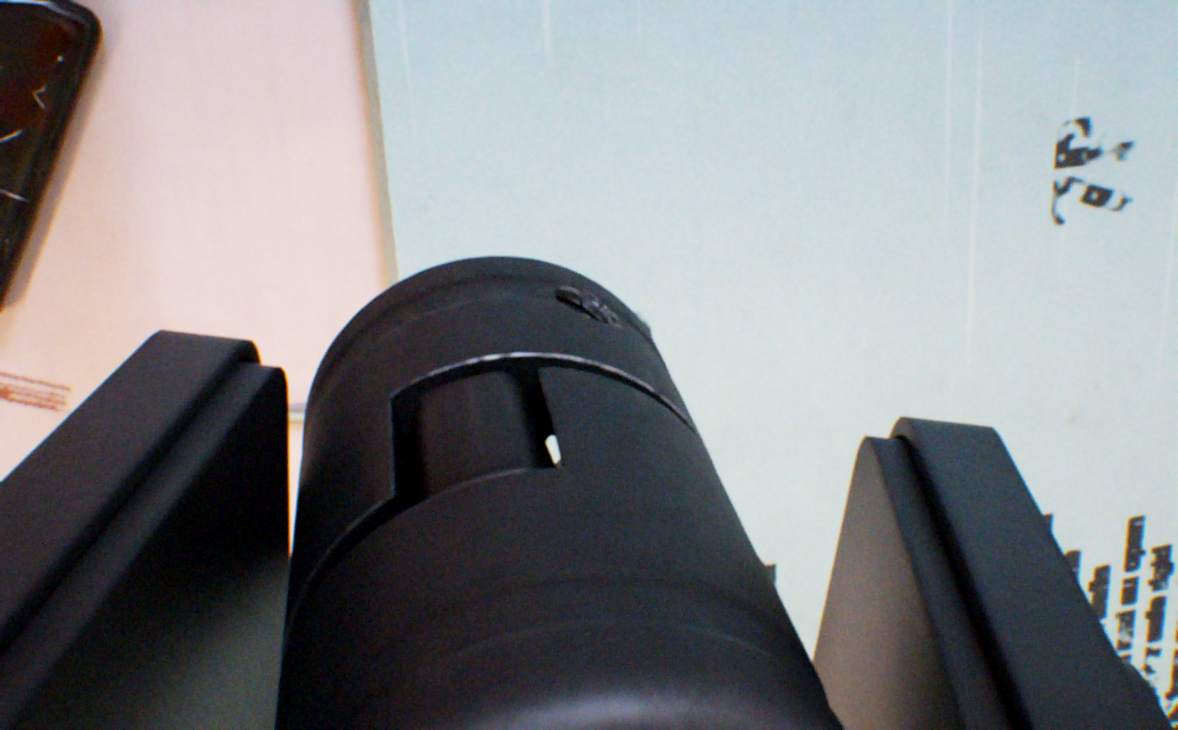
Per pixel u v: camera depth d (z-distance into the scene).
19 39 0.248
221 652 0.062
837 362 0.307
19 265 0.271
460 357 0.066
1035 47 0.299
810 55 0.281
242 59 0.273
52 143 0.256
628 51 0.268
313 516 0.063
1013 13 0.294
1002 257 0.313
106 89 0.266
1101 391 0.336
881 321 0.308
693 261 0.287
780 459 0.310
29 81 0.251
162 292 0.282
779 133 0.285
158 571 0.051
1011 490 0.059
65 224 0.271
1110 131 0.312
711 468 0.065
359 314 0.078
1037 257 0.316
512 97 0.263
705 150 0.280
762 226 0.290
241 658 0.065
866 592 0.062
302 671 0.052
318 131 0.282
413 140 0.260
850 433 0.315
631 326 0.079
